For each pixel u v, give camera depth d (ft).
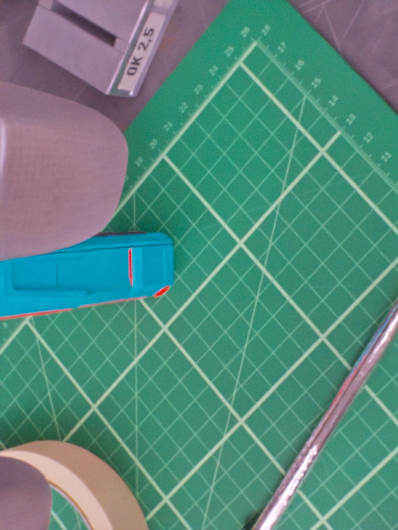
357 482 1.581
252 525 1.658
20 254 0.565
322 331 1.593
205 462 1.688
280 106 1.604
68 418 1.794
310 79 1.582
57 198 0.563
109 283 1.546
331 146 1.573
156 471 1.726
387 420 1.557
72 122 0.567
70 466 1.711
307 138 1.588
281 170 1.609
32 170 0.545
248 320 1.644
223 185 1.651
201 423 1.687
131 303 1.731
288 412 1.623
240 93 1.631
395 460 1.555
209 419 1.681
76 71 1.678
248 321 1.644
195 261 1.678
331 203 1.577
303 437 1.614
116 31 1.644
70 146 0.562
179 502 1.711
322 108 1.576
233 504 1.670
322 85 1.574
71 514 1.801
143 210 1.713
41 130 0.547
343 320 1.578
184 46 1.681
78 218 0.582
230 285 1.654
